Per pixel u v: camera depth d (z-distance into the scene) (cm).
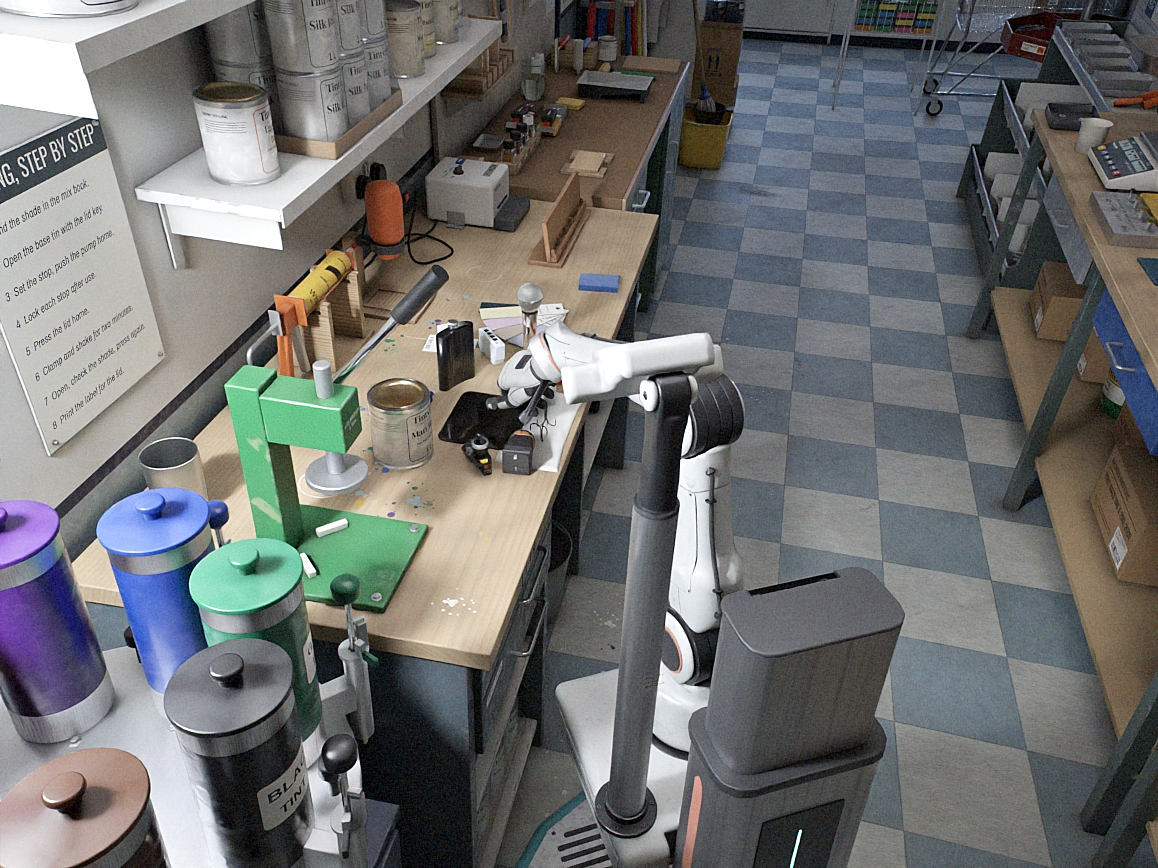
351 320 211.5
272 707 91.5
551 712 247.0
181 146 171.7
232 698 92.0
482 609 151.1
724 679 112.9
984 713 253.7
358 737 128.2
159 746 122.1
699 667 137.3
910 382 381.7
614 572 288.6
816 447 344.3
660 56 571.8
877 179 554.9
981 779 238.1
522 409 189.3
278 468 148.6
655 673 121.6
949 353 400.7
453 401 197.7
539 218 273.9
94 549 159.5
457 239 260.5
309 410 138.4
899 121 636.1
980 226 481.9
